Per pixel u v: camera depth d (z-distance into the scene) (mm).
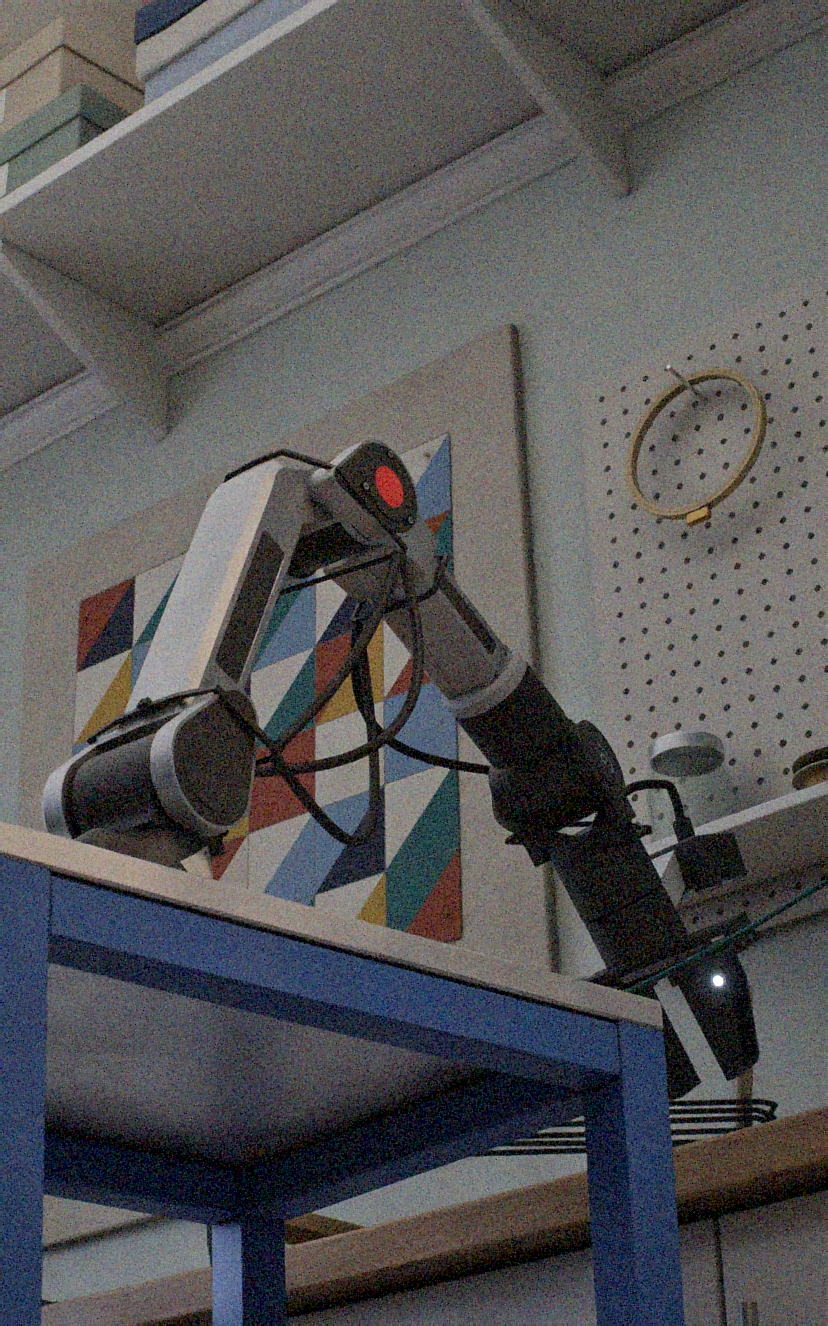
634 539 2319
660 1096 1227
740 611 2207
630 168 2517
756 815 1979
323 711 2522
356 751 1383
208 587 1393
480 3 2402
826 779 1982
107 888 1061
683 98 2493
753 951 2099
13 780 2850
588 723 1648
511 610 2398
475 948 2285
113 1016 1202
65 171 2665
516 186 2613
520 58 2430
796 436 2231
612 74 2546
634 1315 1165
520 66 2435
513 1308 1447
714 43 2463
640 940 1618
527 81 2444
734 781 2148
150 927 1064
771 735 2139
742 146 2423
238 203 2726
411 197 2686
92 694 2779
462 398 2544
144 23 2673
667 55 2496
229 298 2839
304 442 2685
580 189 2556
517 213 2607
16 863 1029
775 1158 1329
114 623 2795
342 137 2632
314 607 2583
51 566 2914
